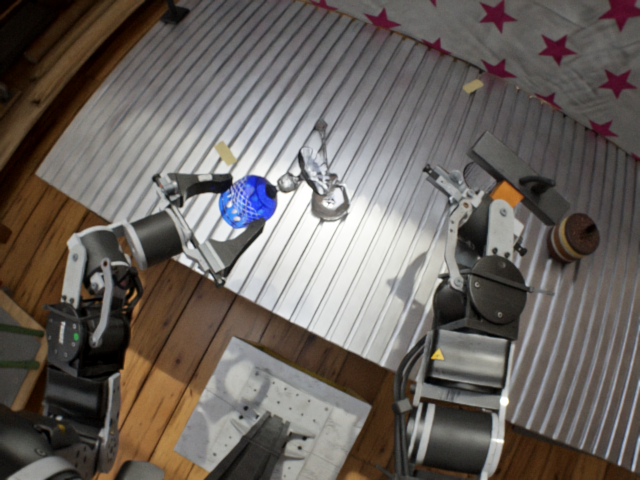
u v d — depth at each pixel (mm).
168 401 1243
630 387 602
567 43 636
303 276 666
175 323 1334
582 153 779
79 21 1498
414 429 291
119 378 383
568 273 675
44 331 1136
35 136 1585
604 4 526
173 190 446
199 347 1307
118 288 411
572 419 587
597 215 718
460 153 750
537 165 749
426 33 816
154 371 1274
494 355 298
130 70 810
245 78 814
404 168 736
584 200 727
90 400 337
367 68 815
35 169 1522
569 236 620
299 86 793
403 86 800
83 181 717
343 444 796
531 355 626
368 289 661
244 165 731
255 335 1326
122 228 412
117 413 384
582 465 1170
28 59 1435
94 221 1446
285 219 698
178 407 1239
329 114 771
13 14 1546
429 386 316
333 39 841
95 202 703
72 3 1531
